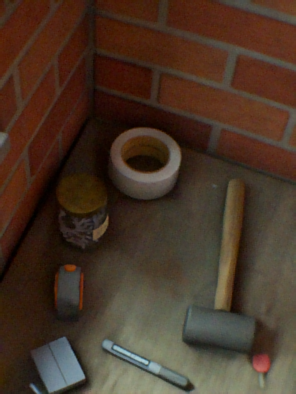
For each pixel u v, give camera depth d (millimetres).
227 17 877
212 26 903
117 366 933
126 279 1001
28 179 1007
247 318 908
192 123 1095
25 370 933
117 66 1051
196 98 1039
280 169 1097
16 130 878
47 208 1068
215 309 937
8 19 729
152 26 953
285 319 961
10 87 807
